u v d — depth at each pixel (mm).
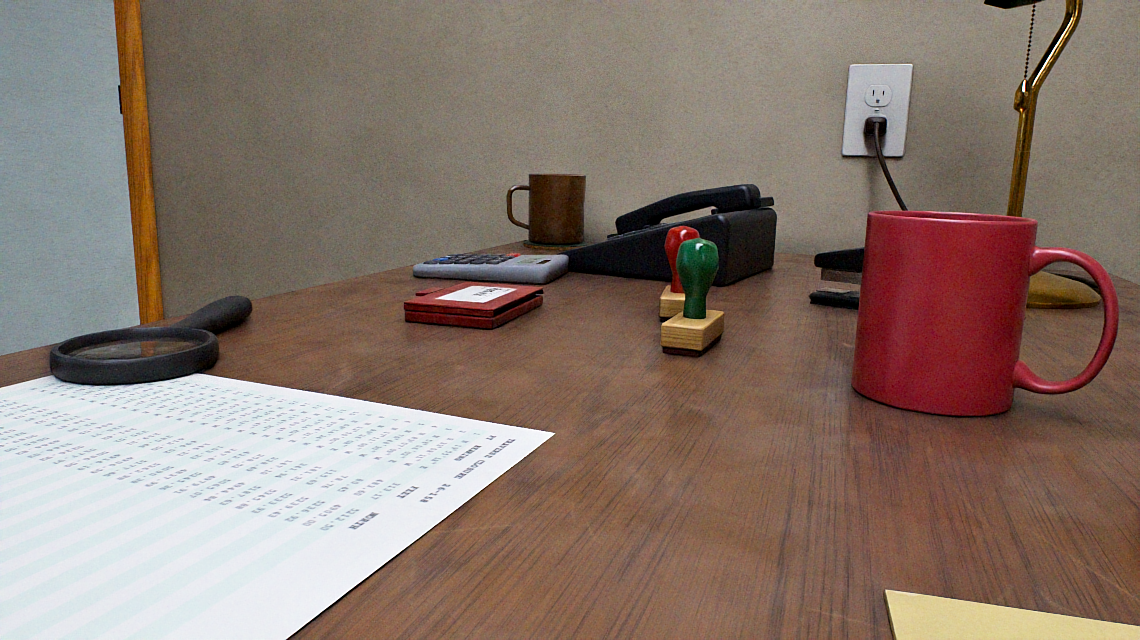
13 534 243
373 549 240
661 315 598
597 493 287
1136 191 981
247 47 1383
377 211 1354
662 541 251
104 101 2643
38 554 231
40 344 2502
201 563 229
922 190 1063
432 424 356
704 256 501
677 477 303
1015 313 381
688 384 432
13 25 2330
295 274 1436
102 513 259
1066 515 277
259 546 240
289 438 333
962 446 345
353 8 1300
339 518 260
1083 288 728
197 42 1417
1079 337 583
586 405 391
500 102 1243
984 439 354
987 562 242
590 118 1199
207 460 307
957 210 1053
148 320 1559
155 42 1448
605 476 303
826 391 425
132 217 1531
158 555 232
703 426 363
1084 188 999
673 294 610
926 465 321
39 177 2451
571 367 462
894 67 1043
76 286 2605
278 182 1412
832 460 325
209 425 347
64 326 2577
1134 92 963
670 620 208
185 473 294
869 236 410
